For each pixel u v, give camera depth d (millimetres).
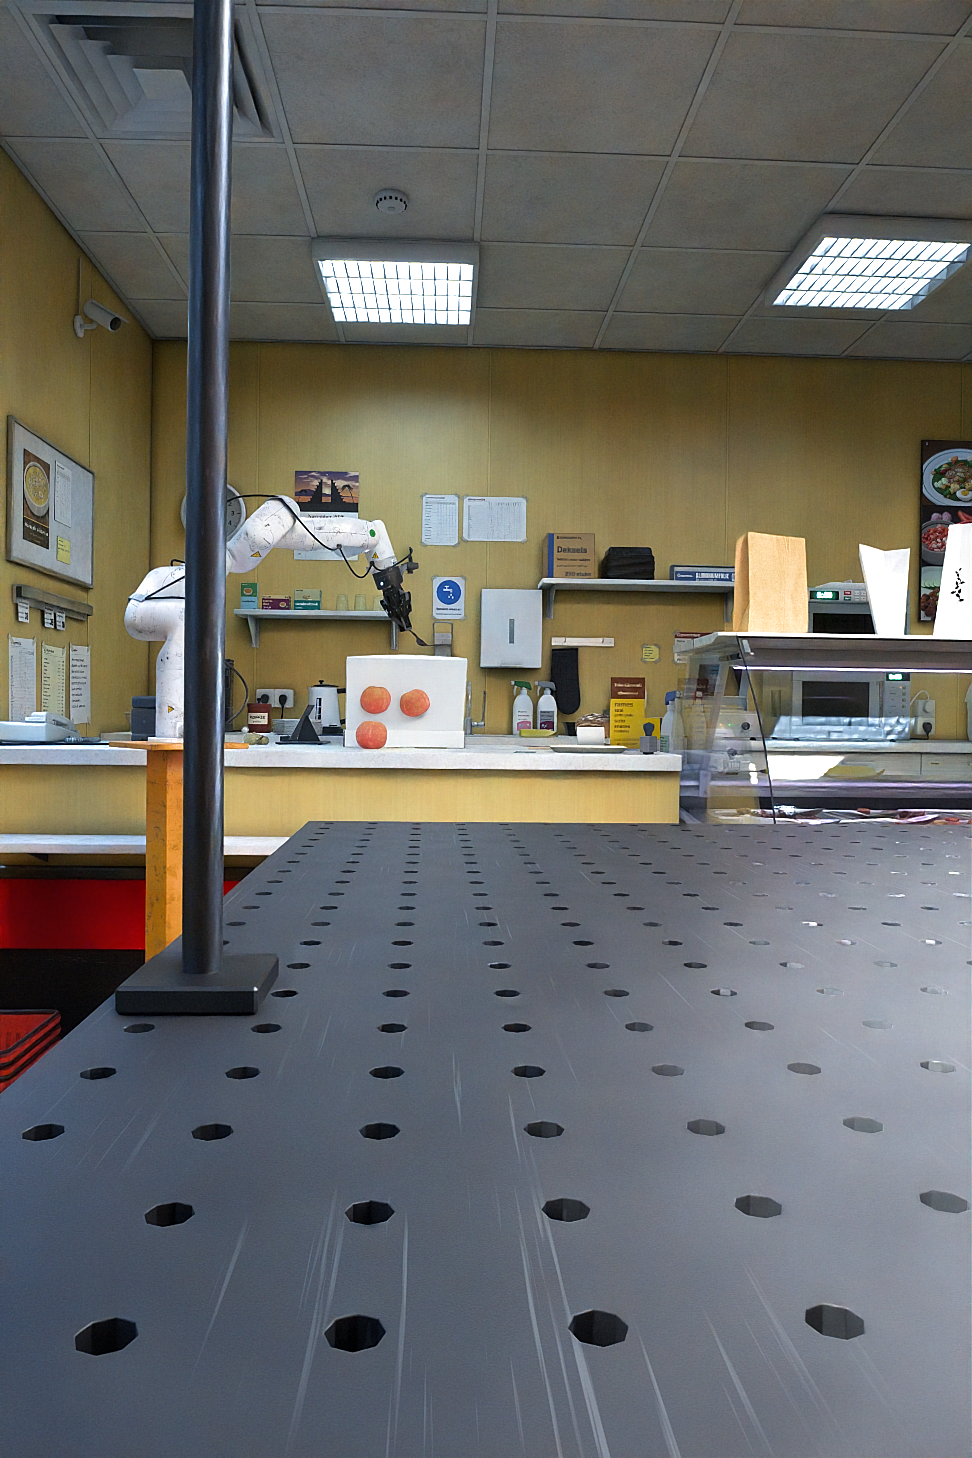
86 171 3180
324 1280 222
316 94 2772
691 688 4319
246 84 2720
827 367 4755
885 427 4769
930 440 4754
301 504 4662
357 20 2468
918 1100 331
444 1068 357
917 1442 173
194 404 433
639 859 888
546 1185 269
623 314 4282
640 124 2897
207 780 436
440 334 4548
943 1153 290
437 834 1053
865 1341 201
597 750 2529
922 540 4760
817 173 3142
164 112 2866
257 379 4649
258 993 419
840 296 3977
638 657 4738
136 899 2437
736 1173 277
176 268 3887
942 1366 193
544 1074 353
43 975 2448
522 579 4711
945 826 1191
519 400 4699
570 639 4719
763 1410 181
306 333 4552
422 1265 229
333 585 4678
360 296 4057
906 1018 423
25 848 2275
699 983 476
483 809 2472
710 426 4736
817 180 3184
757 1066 363
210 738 436
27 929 2427
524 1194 264
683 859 891
